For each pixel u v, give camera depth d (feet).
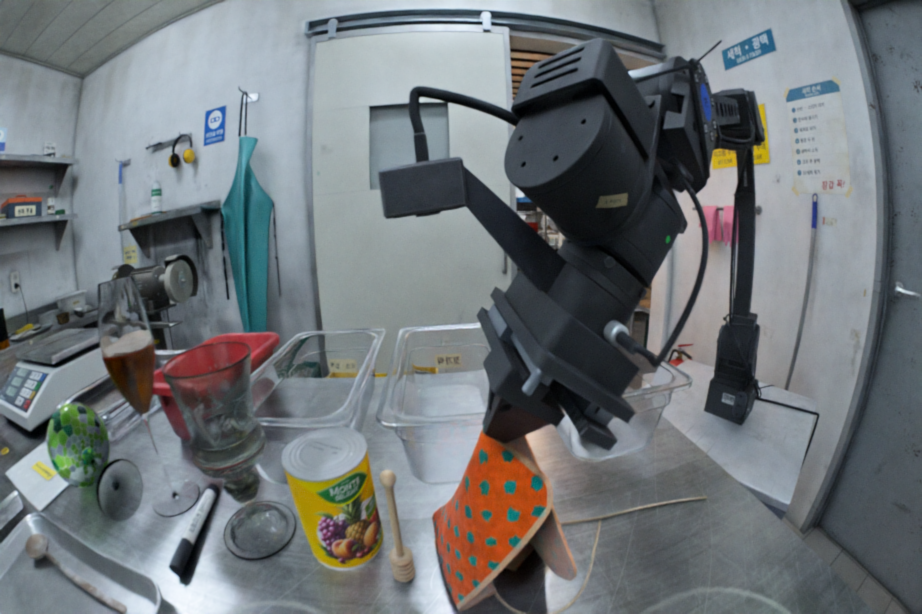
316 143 4.874
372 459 1.315
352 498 0.768
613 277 0.533
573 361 0.508
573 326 0.492
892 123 1.271
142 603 0.414
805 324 2.982
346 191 5.076
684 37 4.501
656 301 6.494
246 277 4.871
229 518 0.874
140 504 0.772
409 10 4.600
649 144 0.461
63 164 3.515
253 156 4.892
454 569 0.677
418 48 4.768
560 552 0.610
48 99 2.611
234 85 4.579
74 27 2.059
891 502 1.175
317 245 5.170
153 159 4.547
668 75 0.505
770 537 0.630
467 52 4.864
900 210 1.440
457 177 0.510
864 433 1.940
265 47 4.526
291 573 0.726
